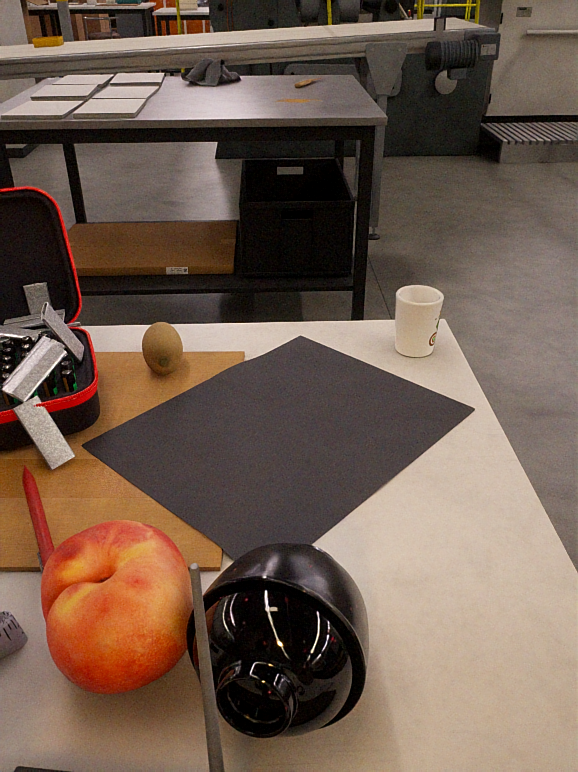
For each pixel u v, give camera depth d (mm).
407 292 701
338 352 708
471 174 4470
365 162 2135
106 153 5002
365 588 443
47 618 356
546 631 414
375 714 369
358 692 336
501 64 5061
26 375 547
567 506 1752
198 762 347
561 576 451
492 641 408
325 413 613
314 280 2447
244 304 2791
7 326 644
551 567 457
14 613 427
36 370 551
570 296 2844
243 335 743
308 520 496
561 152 4696
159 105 2212
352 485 528
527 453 1940
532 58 5046
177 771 343
